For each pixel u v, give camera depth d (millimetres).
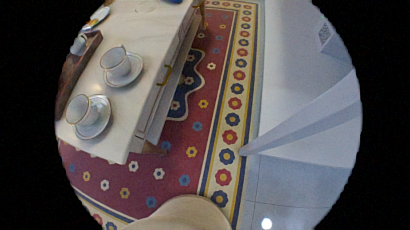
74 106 319
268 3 915
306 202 650
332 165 504
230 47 1040
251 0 1309
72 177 707
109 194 683
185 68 975
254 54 1010
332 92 153
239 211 650
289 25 816
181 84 926
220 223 443
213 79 935
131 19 527
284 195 672
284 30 796
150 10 545
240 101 870
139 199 676
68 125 358
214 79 935
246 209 656
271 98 622
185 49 870
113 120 360
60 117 361
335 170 699
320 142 542
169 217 318
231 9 1233
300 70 679
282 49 734
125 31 498
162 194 686
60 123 361
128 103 378
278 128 305
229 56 1006
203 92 900
